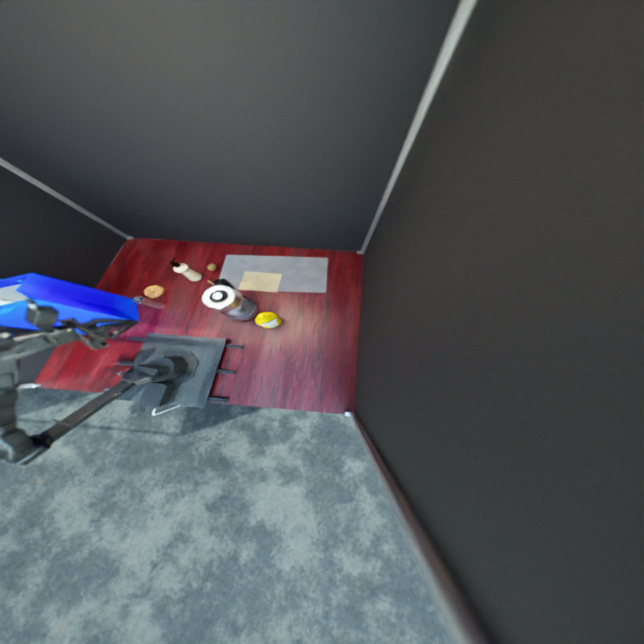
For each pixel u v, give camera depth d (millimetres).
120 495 1239
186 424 1390
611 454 104
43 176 702
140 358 804
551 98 160
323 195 687
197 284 968
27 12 341
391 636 1017
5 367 346
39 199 745
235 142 532
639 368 98
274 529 1177
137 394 752
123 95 448
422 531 246
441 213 307
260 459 1310
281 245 1040
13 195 684
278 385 787
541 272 150
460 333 229
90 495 1239
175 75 407
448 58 346
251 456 1317
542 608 123
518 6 207
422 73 377
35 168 670
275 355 833
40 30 361
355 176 604
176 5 322
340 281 973
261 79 403
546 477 130
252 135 511
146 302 825
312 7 314
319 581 1094
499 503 158
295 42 351
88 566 1118
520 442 149
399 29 328
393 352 430
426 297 319
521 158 180
